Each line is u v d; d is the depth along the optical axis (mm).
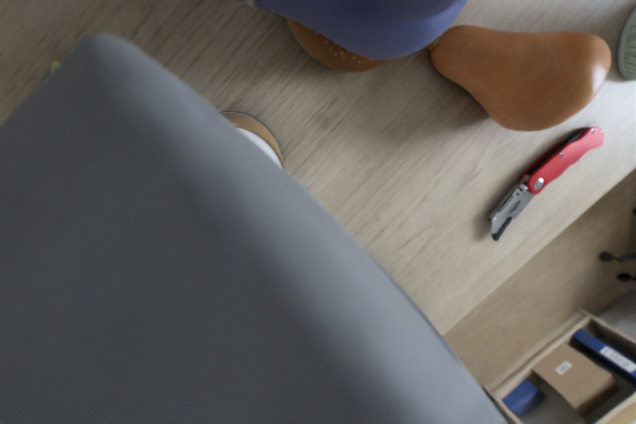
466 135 218
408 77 190
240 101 171
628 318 1679
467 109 210
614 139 257
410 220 236
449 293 282
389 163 211
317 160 196
